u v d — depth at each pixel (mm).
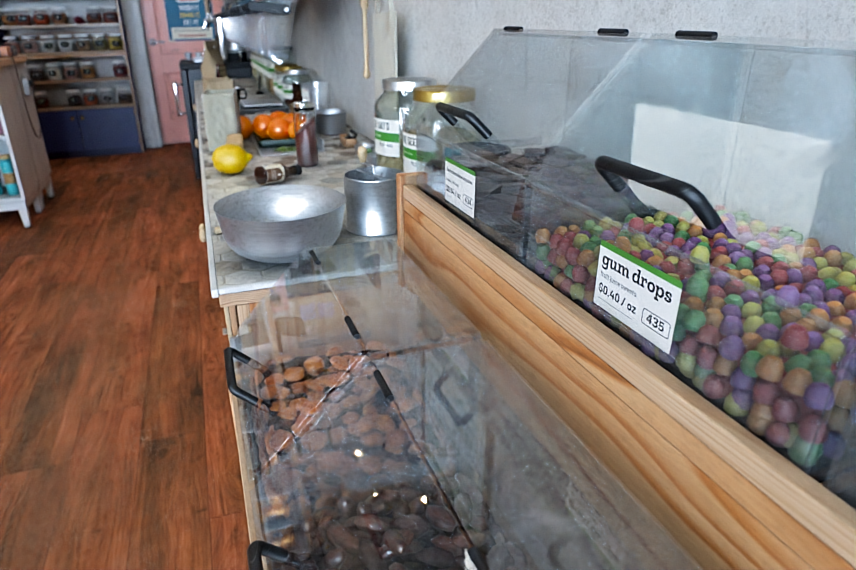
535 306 514
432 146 740
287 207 1090
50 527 1457
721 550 341
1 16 4970
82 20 5206
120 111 5473
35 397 1971
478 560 328
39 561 1361
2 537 1424
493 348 610
